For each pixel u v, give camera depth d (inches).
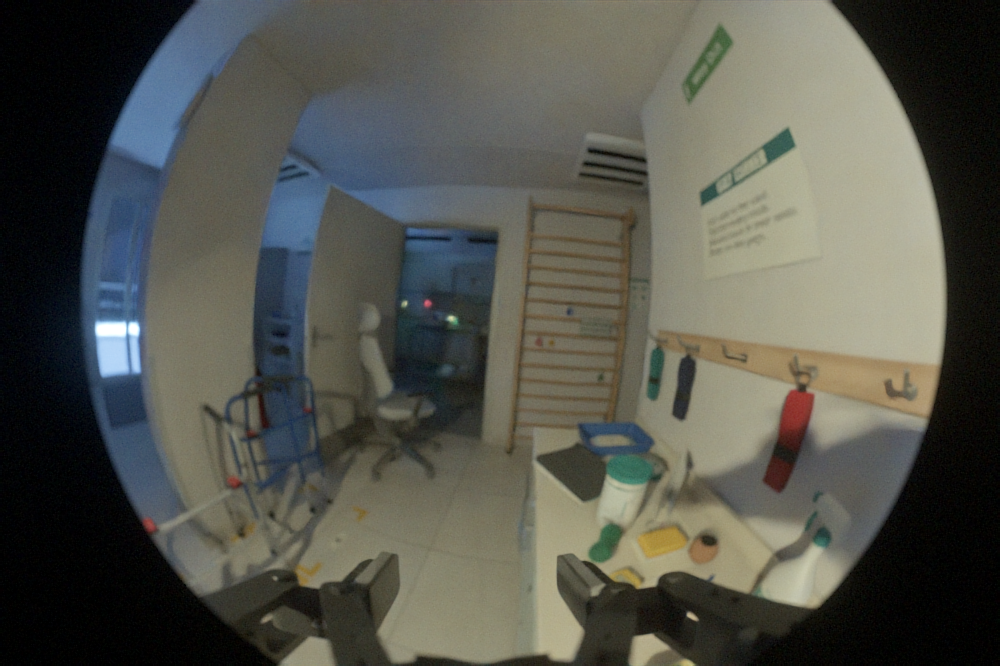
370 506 44.42
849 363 6.82
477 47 32.60
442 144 65.54
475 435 94.24
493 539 41.82
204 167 19.05
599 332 83.78
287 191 89.05
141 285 12.48
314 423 40.94
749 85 13.73
